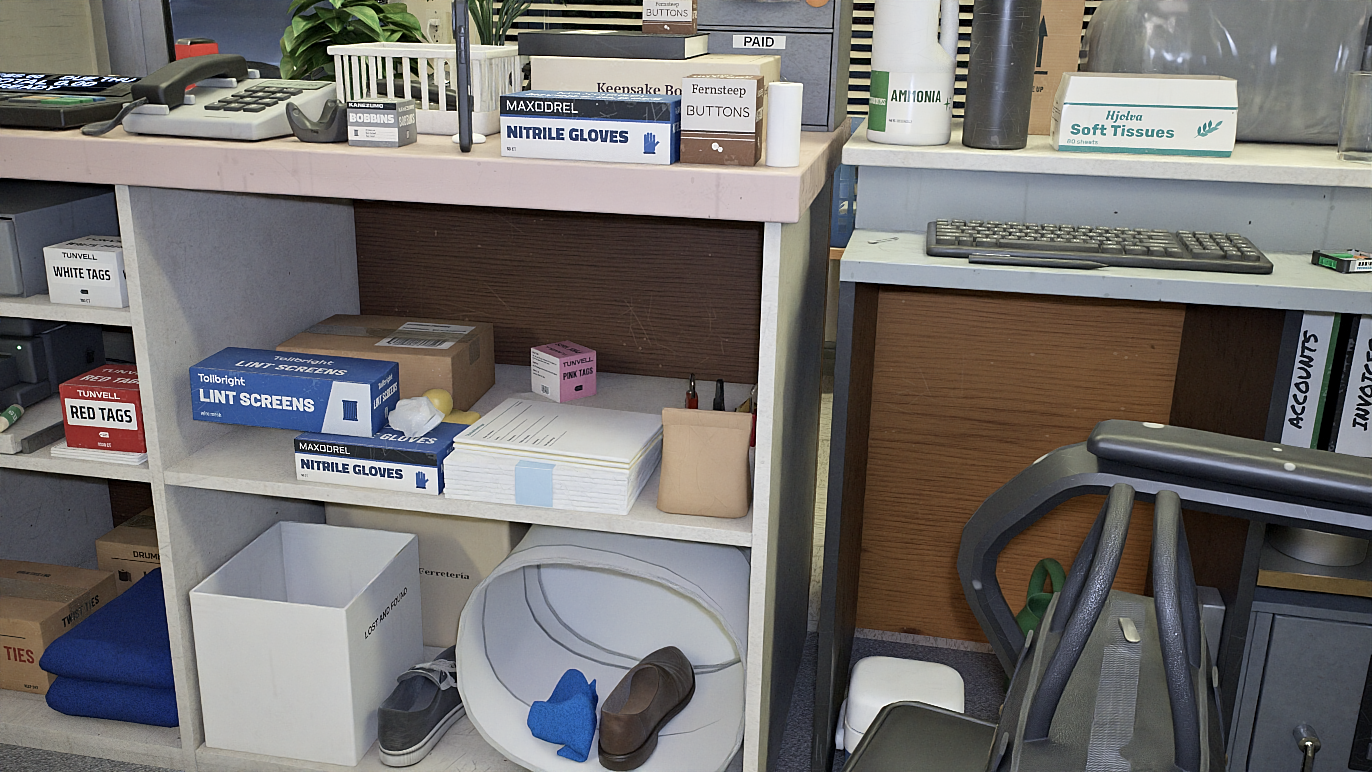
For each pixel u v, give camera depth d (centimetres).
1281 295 126.3
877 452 201.6
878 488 203.4
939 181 149.6
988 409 195.6
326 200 191.6
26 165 144.6
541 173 131.7
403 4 177.7
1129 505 64.7
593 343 198.8
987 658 202.8
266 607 160.5
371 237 201.5
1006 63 145.2
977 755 93.8
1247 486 90.2
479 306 201.1
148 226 149.2
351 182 136.7
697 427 145.3
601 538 159.3
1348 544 141.4
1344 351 149.7
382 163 135.2
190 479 155.5
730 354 194.4
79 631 175.2
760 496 139.6
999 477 198.6
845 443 142.0
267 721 165.9
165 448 156.2
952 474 200.1
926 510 202.8
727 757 155.8
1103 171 143.9
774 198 127.3
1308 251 143.2
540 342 200.7
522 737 167.2
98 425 158.2
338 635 159.6
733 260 189.8
